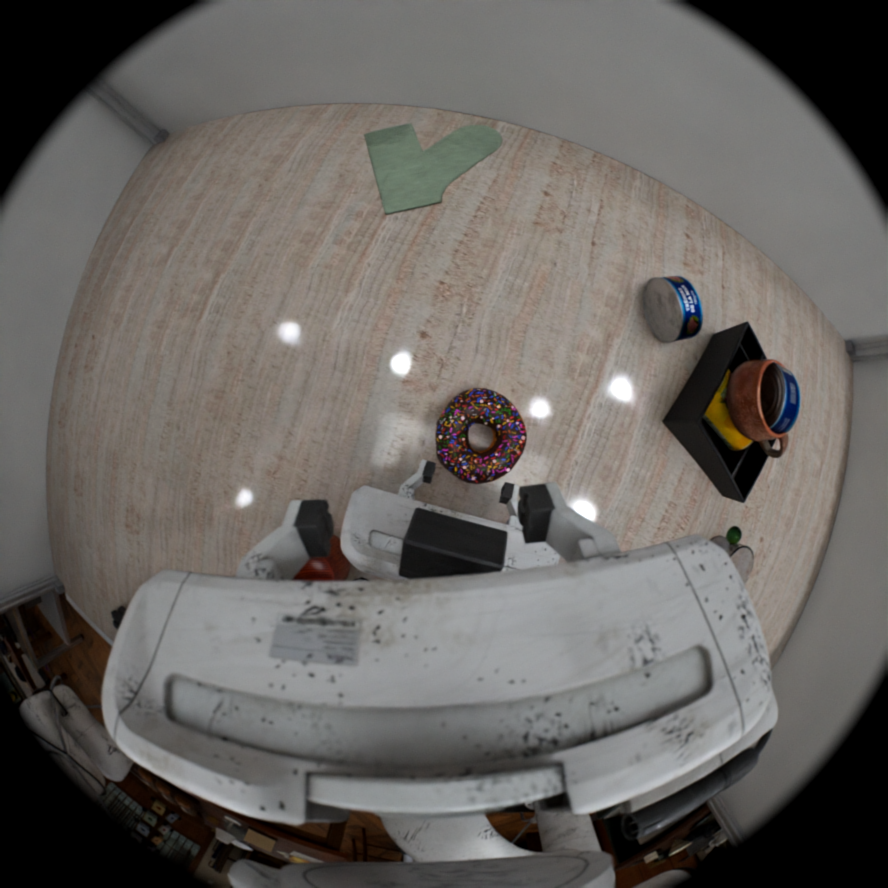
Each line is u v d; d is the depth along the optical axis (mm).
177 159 422
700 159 305
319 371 436
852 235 165
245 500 446
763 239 375
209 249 431
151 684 57
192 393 441
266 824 660
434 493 440
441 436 394
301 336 435
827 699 197
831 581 378
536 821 384
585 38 180
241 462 444
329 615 85
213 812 606
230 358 438
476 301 429
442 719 64
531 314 428
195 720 54
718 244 413
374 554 301
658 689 61
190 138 419
